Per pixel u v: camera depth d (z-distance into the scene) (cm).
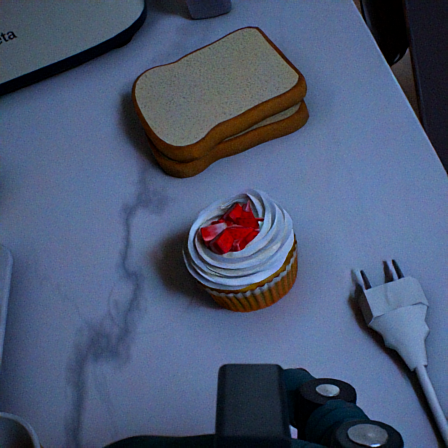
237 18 67.2
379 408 40.0
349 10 63.4
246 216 44.9
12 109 68.1
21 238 56.6
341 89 57.2
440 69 139.0
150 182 56.5
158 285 49.8
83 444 43.6
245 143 55.3
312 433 27.0
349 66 58.6
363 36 60.6
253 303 45.5
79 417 44.9
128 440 18.4
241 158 55.4
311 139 54.6
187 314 47.6
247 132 55.0
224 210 46.7
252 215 44.9
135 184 56.8
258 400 15.8
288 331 44.7
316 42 61.8
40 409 46.1
